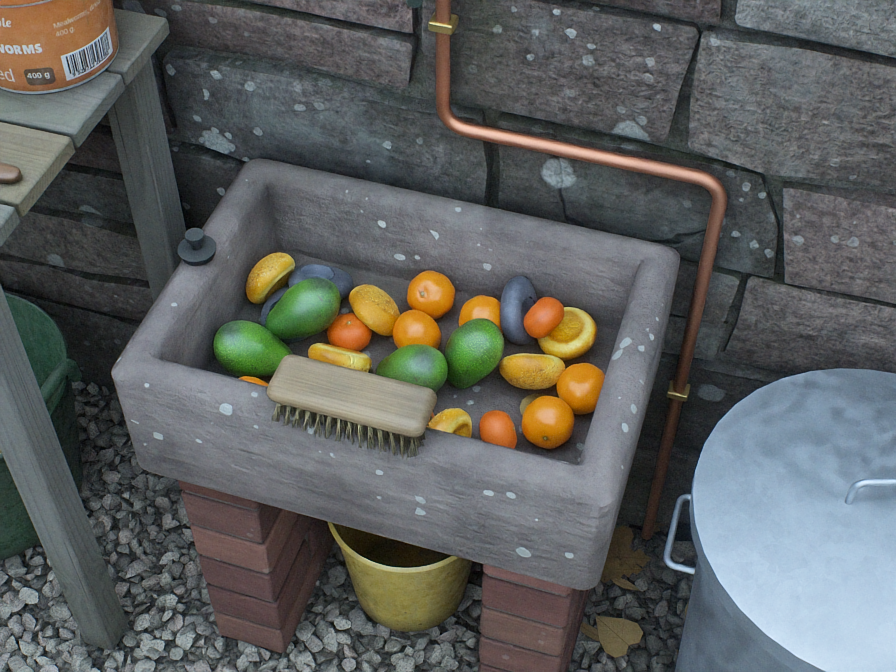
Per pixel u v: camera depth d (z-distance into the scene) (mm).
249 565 1639
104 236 1855
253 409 1330
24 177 1294
